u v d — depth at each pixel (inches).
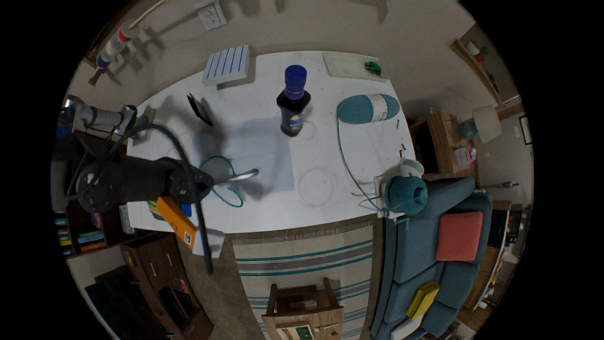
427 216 21.19
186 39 9.04
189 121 14.81
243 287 41.63
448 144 22.51
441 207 20.58
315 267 42.32
